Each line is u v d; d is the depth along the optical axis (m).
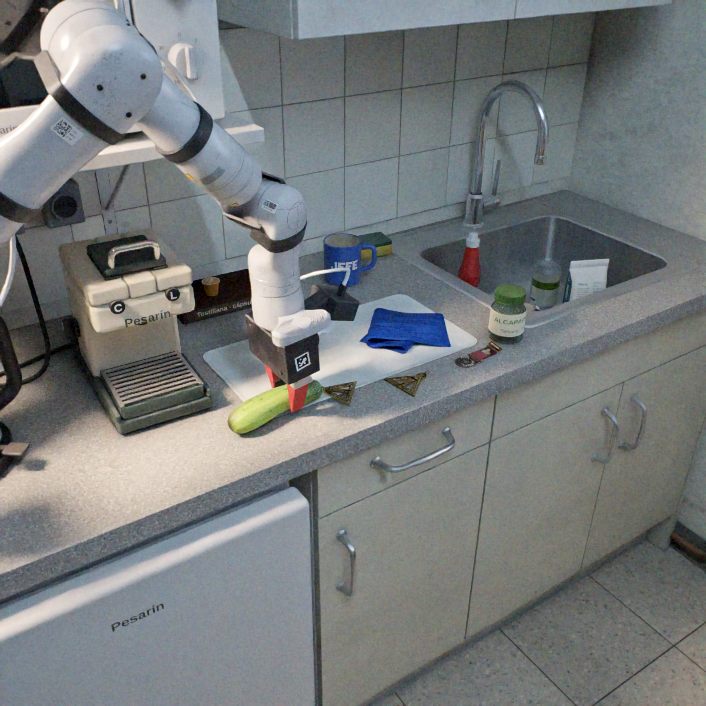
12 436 1.132
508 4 1.329
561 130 2.004
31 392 1.234
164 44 0.949
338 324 1.433
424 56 1.659
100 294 1.032
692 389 1.809
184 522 1.030
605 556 2.114
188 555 1.020
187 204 1.500
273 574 1.133
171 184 1.462
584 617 1.970
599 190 2.039
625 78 1.875
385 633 1.520
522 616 1.972
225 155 0.852
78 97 0.674
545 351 1.354
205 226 1.543
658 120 1.832
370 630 1.484
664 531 2.144
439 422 1.314
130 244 1.037
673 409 1.800
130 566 0.997
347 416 1.180
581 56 1.925
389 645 1.549
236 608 1.120
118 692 1.058
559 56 1.883
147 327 1.208
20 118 0.895
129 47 0.670
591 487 1.741
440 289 1.569
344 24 1.170
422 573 1.499
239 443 1.120
